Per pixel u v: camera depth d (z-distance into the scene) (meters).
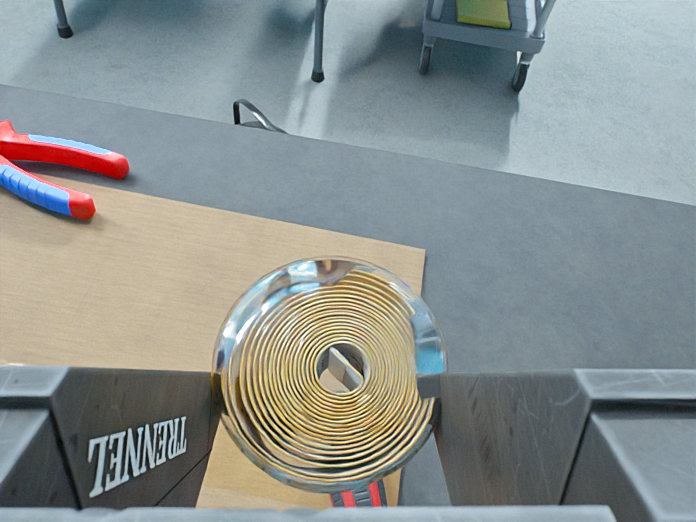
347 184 0.442
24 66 1.802
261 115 1.254
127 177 0.424
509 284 0.402
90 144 0.440
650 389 0.059
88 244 0.381
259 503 0.298
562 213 0.447
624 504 0.052
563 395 0.065
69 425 0.060
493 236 0.426
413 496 0.311
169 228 0.396
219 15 2.070
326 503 0.301
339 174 0.448
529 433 0.075
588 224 0.443
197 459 0.120
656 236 0.443
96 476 0.067
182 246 0.388
